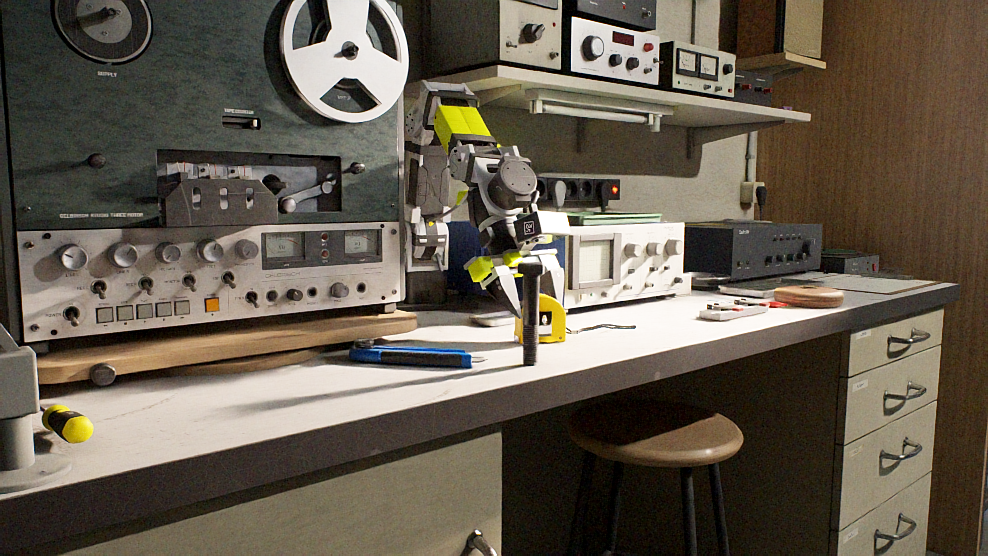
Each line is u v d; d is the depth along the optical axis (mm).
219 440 595
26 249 721
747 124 1964
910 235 2020
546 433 1827
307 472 623
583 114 1425
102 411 672
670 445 1282
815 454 1440
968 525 1961
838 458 1407
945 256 1957
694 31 2058
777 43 2030
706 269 1681
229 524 609
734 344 1055
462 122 1112
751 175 2310
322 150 920
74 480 511
